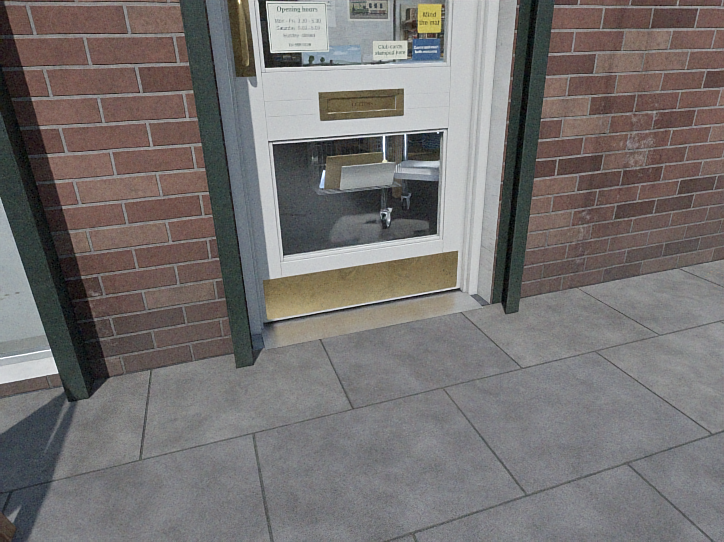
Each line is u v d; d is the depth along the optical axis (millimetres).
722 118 2078
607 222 2091
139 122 1384
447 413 1426
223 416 1440
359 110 1730
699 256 2363
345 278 1962
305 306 1951
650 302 2027
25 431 1403
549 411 1422
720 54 1948
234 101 1559
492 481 1193
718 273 2272
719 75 1986
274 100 1625
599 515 1098
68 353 1460
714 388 1499
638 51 1821
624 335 1794
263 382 1589
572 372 1595
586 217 2043
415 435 1346
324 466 1251
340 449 1305
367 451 1296
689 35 1867
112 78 1324
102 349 1596
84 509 1149
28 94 1278
